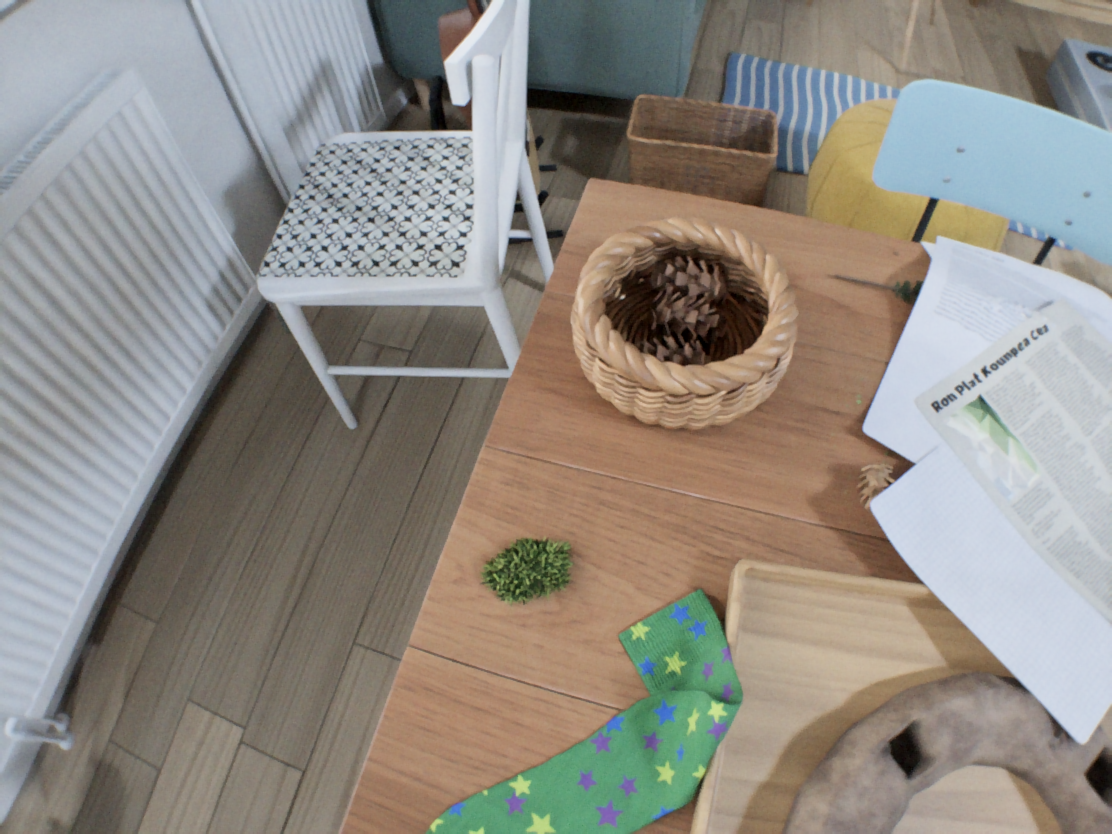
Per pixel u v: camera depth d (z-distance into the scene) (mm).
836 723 350
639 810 338
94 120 831
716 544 421
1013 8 2257
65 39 819
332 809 969
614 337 425
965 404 456
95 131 840
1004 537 397
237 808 967
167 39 1019
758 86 1883
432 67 1699
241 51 1119
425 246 976
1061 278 522
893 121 667
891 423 453
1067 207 666
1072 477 414
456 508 1242
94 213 888
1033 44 2091
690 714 353
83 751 1010
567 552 423
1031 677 323
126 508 1094
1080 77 1697
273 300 961
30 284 802
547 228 1607
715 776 330
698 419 433
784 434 458
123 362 1029
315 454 1320
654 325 475
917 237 816
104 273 944
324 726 1043
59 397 902
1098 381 433
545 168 1707
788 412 467
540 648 394
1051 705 309
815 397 472
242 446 1341
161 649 1118
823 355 490
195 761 1009
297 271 970
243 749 1022
